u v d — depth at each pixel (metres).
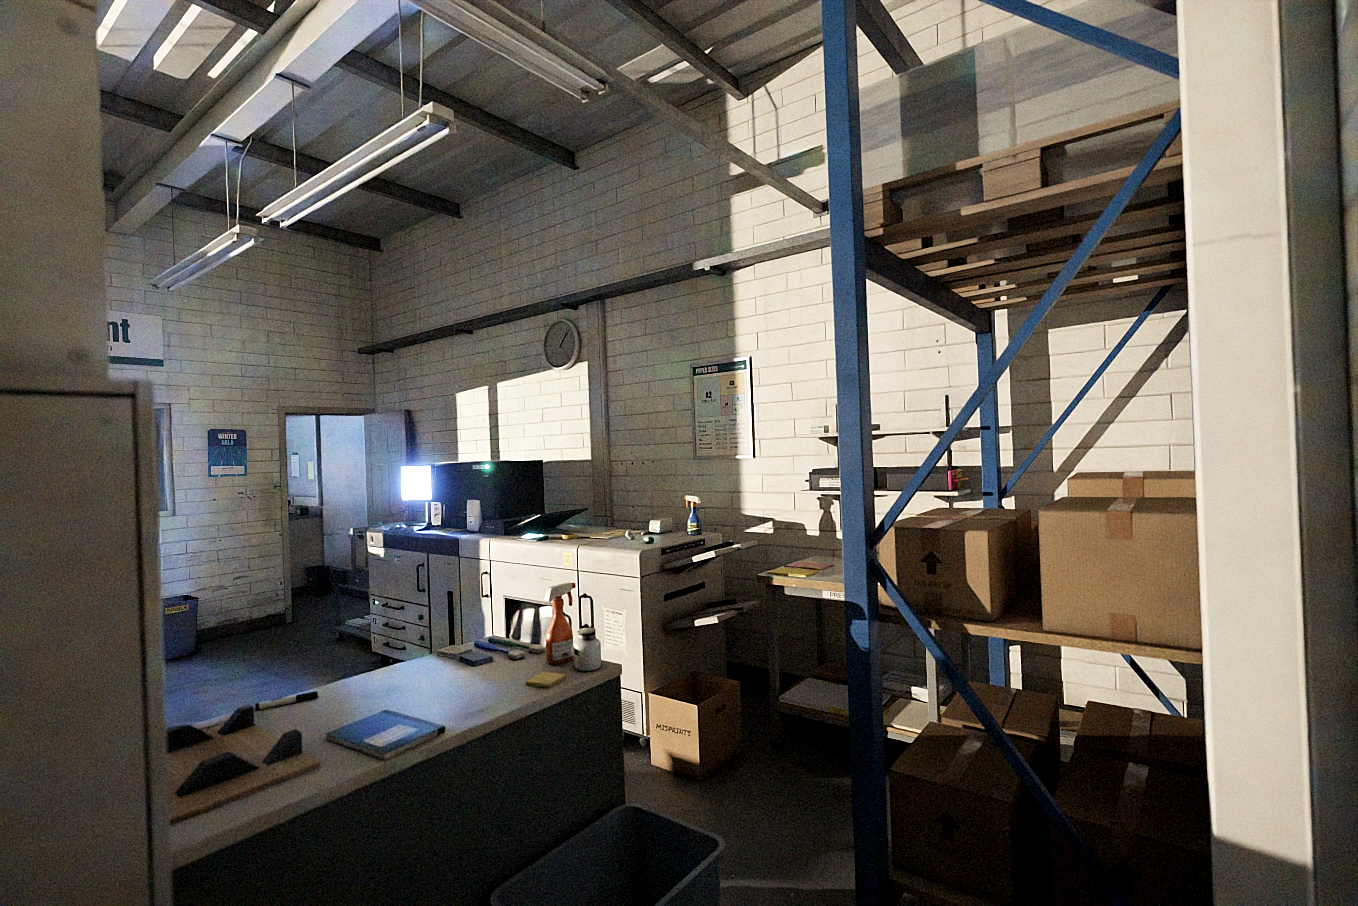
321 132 4.592
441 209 5.734
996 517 1.992
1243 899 1.004
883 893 1.780
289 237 6.236
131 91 3.988
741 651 4.142
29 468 0.648
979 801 1.730
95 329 0.827
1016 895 1.708
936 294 2.398
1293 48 0.868
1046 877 1.805
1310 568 0.869
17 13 0.780
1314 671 0.868
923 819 1.821
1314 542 0.866
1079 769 1.838
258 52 3.394
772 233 3.946
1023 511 2.110
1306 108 0.862
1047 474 3.079
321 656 5.027
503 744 1.532
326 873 1.210
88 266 0.824
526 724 1.587
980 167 1.719
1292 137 0.871
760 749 3.198
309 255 6.376
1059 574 1.580
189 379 5.568
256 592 5.918
